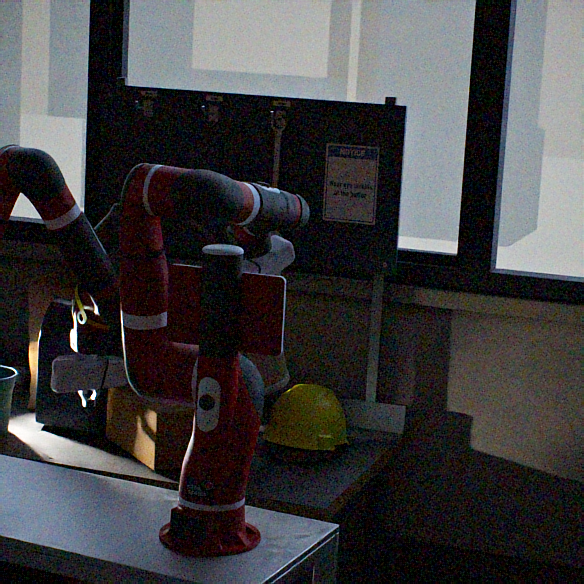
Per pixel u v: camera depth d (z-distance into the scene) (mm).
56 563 2773
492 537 3857
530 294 3711
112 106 3951
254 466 3475
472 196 3728
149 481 3335
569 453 3753
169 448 3386
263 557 2784
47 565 2783
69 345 3610
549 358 3733
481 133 3696
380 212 3741
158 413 3359
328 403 3566
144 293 2847
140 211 2782
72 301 3463
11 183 3205
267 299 2773
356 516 3730
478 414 3820
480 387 3807
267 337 2785
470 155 3734
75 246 3231
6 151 3245
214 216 2726
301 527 2967
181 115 3887
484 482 3842
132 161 3956
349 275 3868
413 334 3847
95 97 4045
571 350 3711
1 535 2821
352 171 3748
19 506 2995
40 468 3257
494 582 3874
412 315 3840
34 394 3871
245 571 2707
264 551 2817
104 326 3418
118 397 3551
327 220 3792
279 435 3537
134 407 3467
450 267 3776
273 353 2788
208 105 3856
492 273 3736
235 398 2808
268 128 3809
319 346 3942
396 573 3965
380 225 3746
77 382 3474
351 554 3723
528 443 3786
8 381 3580
